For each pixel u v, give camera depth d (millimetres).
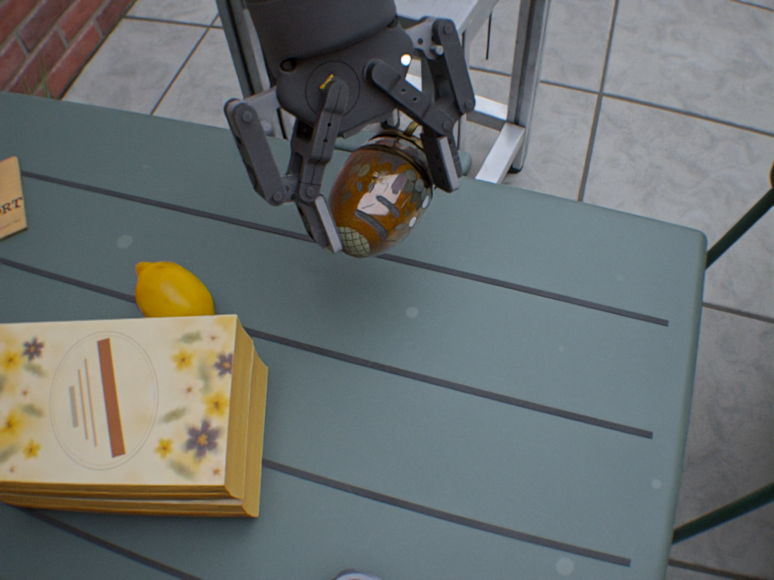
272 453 473
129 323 434
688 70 1482
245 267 547
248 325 522
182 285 487
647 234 550
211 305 502
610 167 1351
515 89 1158
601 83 1467
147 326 433
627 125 1405
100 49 1589
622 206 1303
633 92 1449
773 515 1007
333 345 512
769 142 1377
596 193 1320
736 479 1040
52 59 1442
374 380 497
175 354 422
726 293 1204
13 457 392
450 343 509
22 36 1325
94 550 440
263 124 360
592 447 467
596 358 499
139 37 1601
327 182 586
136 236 566
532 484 457
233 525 449
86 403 408
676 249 543
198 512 428
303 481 463
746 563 973
